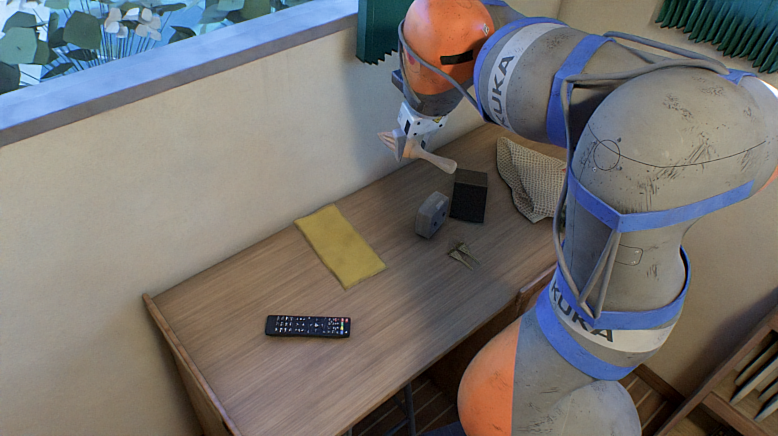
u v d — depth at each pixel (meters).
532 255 1.343
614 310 0.572
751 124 0.465
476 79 0.698
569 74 0.589
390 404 1.861
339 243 1.331
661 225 0.487
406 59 0.831
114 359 1.239
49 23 0.969
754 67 1.232
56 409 1.212
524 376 0.671
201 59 0.954
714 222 1.517
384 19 1.103
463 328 1.189
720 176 0.467
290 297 1.218
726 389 1.482
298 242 1.329
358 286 1.249
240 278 1.246
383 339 1.159
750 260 1.485
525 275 1.299
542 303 0.664
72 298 1.063
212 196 1.145
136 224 1.060
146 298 1.166
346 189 1.436
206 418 1.387
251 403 1.048
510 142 1.560
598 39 0.610
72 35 0.923
